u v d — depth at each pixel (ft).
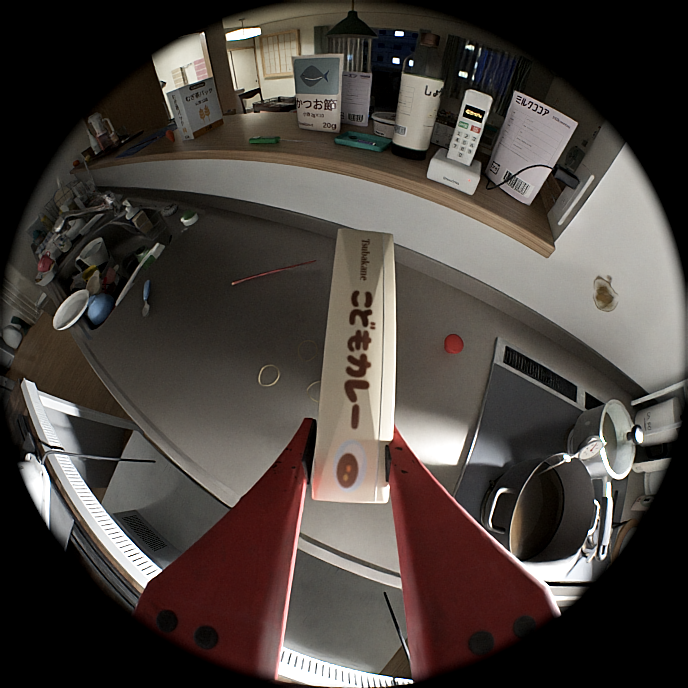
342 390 0.266
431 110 0.978
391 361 0.278
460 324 1.644
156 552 1.918
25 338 4.418
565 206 0.931
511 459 1.196
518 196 1.181
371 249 0.327
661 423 0.913
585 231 0.866
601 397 1.382
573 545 0.634
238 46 8.508
